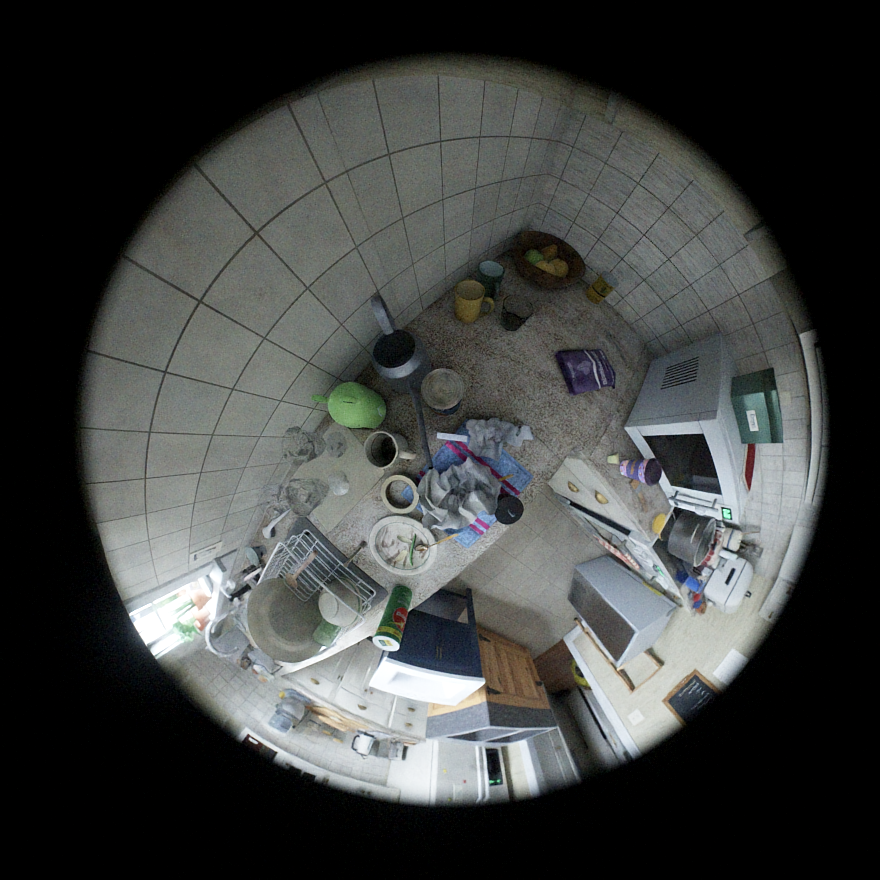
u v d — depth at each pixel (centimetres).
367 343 39.5
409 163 10.9
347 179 9.2
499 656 93.9
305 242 12.9
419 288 37.9
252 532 40.3
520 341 45.8
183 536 13.7
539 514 131.2
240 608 35.5
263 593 24.5
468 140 9.6
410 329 46.2
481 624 123.7
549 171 20.8
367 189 11.8
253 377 20.0
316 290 19.8
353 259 20.3
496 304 46.7
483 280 39.0
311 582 38.7
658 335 39.2
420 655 56.8
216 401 15.6
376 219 16.8
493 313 46.4
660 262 22.4
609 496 50.4
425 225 23.2
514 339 45.9
